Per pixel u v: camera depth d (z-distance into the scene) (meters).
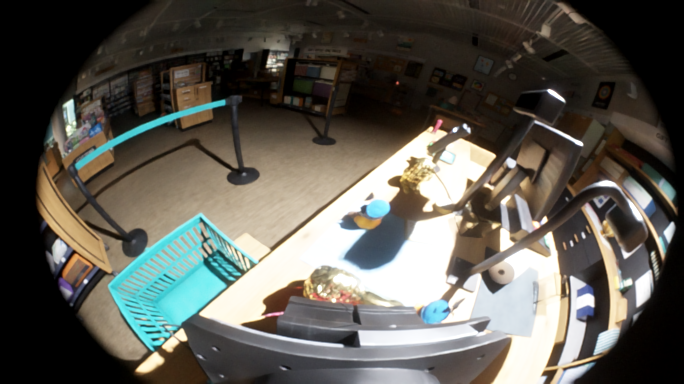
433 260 0.355
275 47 6.991
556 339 0.410
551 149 0.287
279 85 3.214
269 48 6.726
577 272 0.743
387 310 0.065
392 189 0.522
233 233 1.196
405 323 0.055
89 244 0.337
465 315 0.255
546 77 2.807
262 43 6.163
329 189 1.795
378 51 5.064
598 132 1.104
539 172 0.346
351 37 4.961
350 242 0.358
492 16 1.162
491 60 3.612
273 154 2.095
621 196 0.083
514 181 0.430
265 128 2.650
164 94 1.970
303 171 1.940
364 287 0.241
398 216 0.442
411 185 0.530
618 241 0.085
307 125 2.986
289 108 3.686
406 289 0.294
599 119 1.054
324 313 0.059
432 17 2.255
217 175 1.624
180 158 1.699
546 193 0.292
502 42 2.169
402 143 3.104
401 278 0.312
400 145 3.010
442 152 0.615
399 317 0.061
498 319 0.240
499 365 0.139
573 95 1.755
